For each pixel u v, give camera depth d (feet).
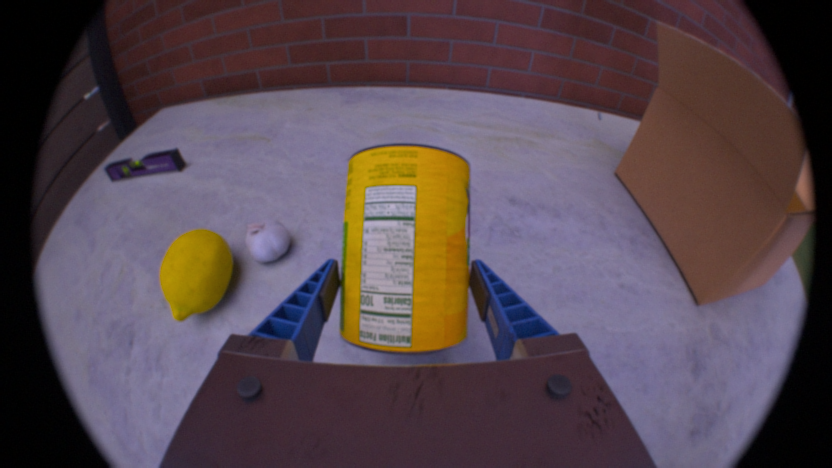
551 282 0.932
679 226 0.971
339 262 0.956
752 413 0.443
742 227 0.632
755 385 0.529
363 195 0.444
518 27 1.880
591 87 2.202
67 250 0.829
